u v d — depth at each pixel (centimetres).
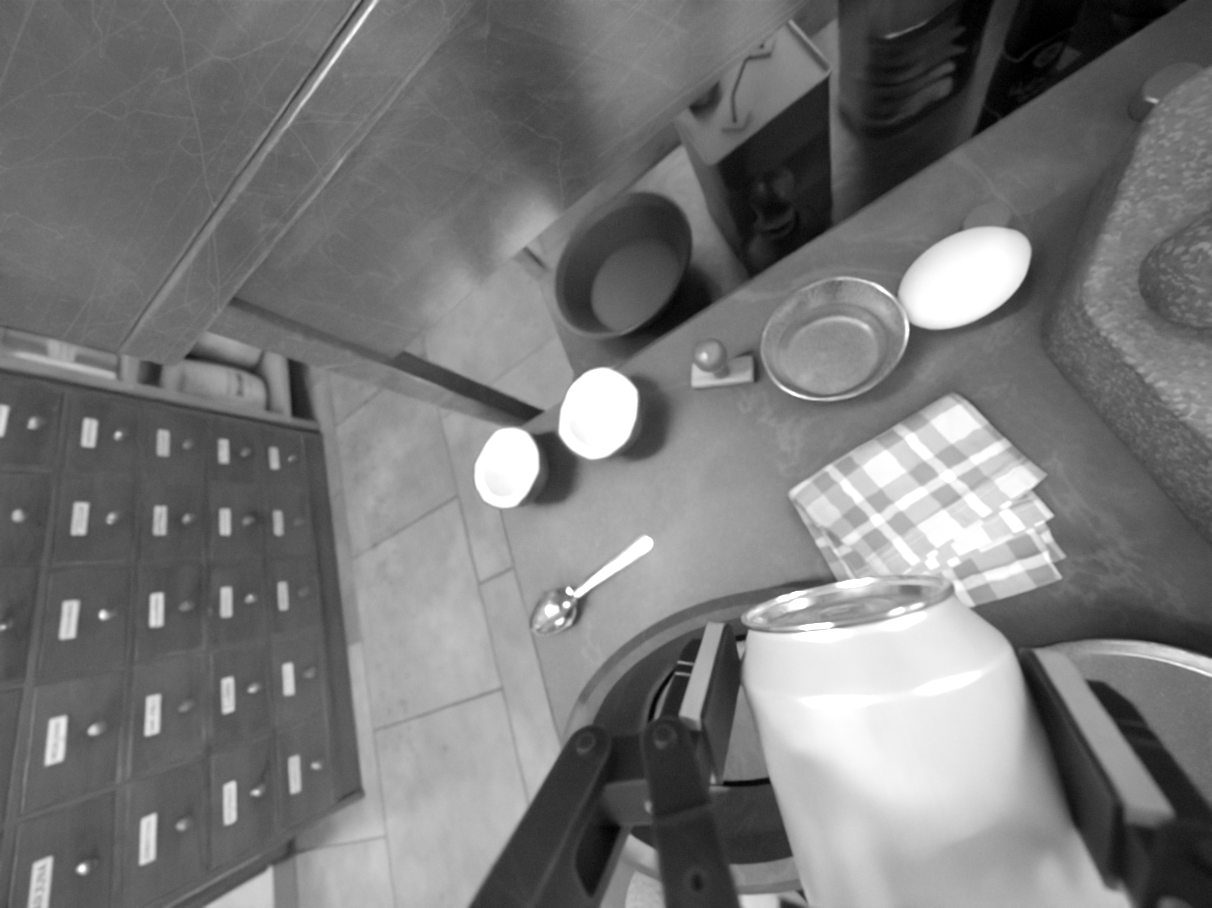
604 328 85.6
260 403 170.0
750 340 40.8
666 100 28.4
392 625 135.5
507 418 57.1
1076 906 7.7
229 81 18.4
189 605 113.5
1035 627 28.3
